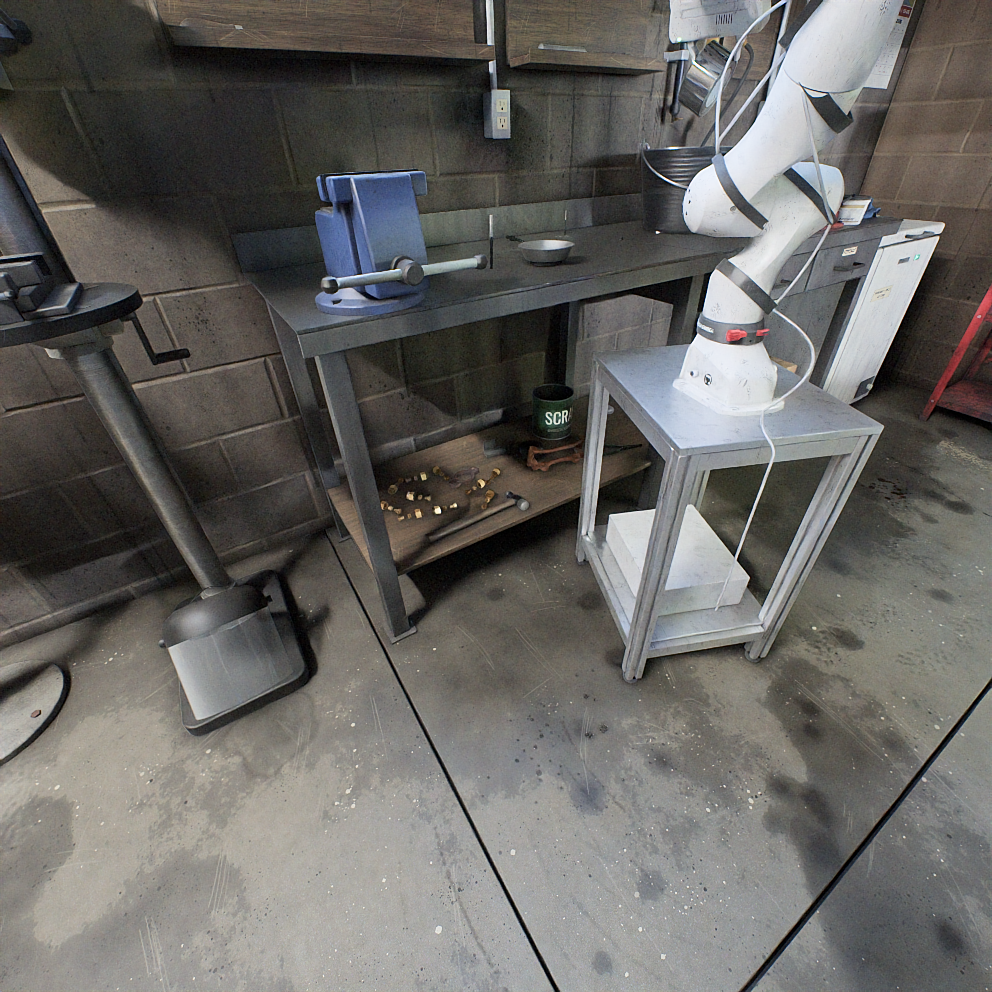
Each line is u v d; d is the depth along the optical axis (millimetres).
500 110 1306
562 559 1589
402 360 1590
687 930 824
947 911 827
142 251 1098
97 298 724
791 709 1143
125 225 1060
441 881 893
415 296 879
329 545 1685
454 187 1402
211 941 830
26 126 910
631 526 1334
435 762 1072
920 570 1493
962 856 891
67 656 1333
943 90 2115
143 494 1361
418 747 1100
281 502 1607
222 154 1089
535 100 1400
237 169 1117
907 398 2479
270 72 1063
